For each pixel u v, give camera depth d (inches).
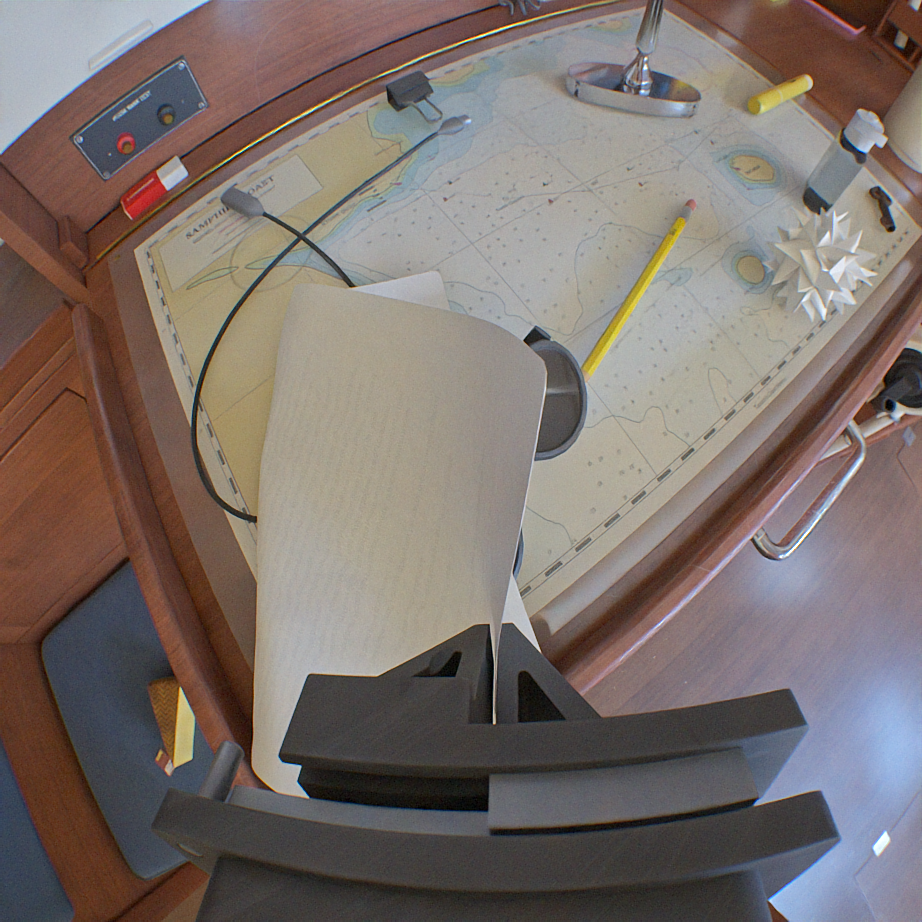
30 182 8.95
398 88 11.13
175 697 18.54
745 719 2.21
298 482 7.34
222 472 9.11
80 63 6.78
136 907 16.57
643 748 2.23
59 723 20.41
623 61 12.49
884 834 29.78
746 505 7.52
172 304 10.40
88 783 19.07
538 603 8.19
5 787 13.41
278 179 11.36
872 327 9.49
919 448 40.68
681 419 8.99
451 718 2.61
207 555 8.67
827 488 8.73
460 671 3.51
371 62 12.88
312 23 11.03
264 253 10.61
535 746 2.37
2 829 11.90
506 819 2.10
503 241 10.31
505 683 3.92
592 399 9.18
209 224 11.08
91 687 20.30
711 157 11.08
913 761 31.58
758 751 2.19
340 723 2.64
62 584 20.10
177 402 9.64
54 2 5.25
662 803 2.01
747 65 12.68
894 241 10.30
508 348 4.53
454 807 2.61
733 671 36.35
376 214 10.73
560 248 10.21
